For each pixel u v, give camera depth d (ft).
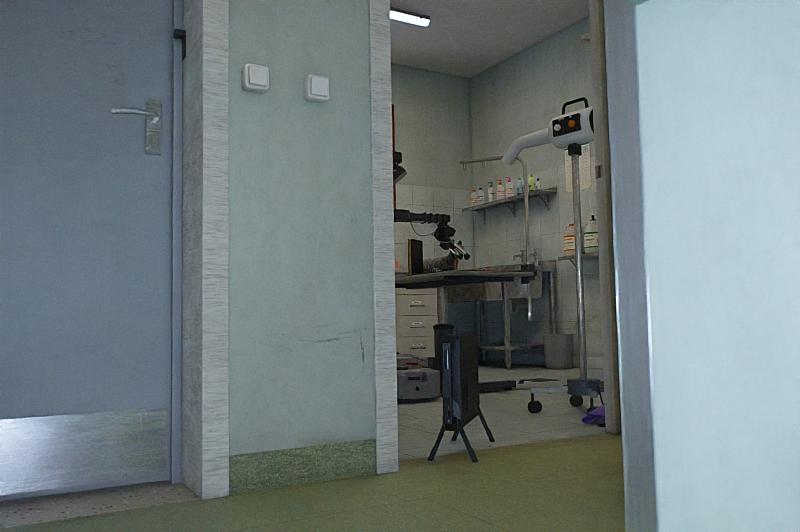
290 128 6.372
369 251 6.696
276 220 6.239
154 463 6.265
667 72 2.609
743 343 2.323
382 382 6.620
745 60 2.337
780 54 2.233
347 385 6.475
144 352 6.294
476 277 13.637
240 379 5.968
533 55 21.682
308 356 6.300
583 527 4.761
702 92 2.478
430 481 6.202
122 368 6.191
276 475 6.051
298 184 6.372
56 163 6.040
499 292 19.737
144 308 6.322
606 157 8.710
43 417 5.845
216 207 5.931
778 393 2.216
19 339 5.801
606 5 2.865
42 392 5.859
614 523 4.839
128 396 6.199
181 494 5.901
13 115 5.899
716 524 2.395
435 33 20.676
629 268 2.733
